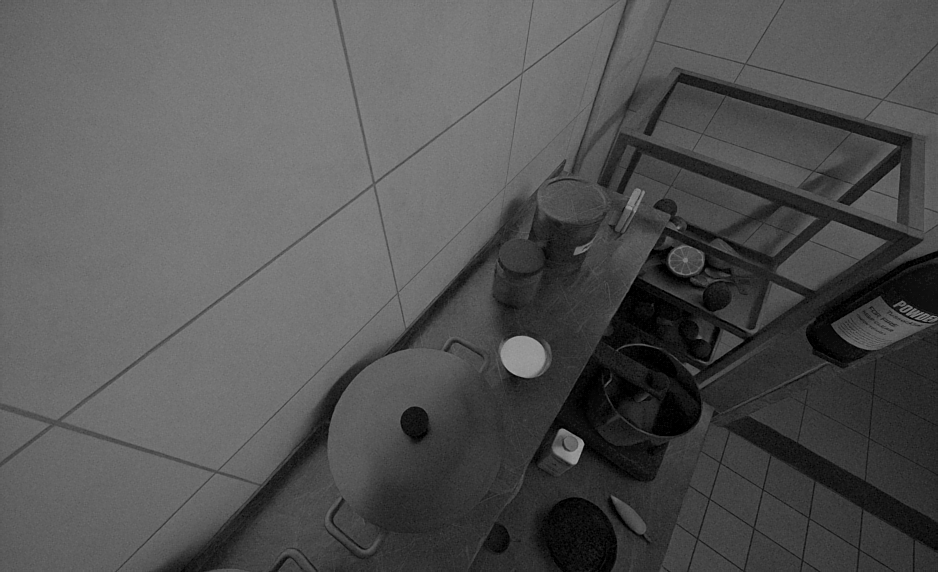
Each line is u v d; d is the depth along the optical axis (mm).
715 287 1047
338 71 279
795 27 863
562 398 591
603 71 811
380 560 470
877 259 699
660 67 1074
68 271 205
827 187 1024
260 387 392
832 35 837
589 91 801
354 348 518
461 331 662
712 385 1807
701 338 1272
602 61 771
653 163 1270
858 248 1074
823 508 1753
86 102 177
